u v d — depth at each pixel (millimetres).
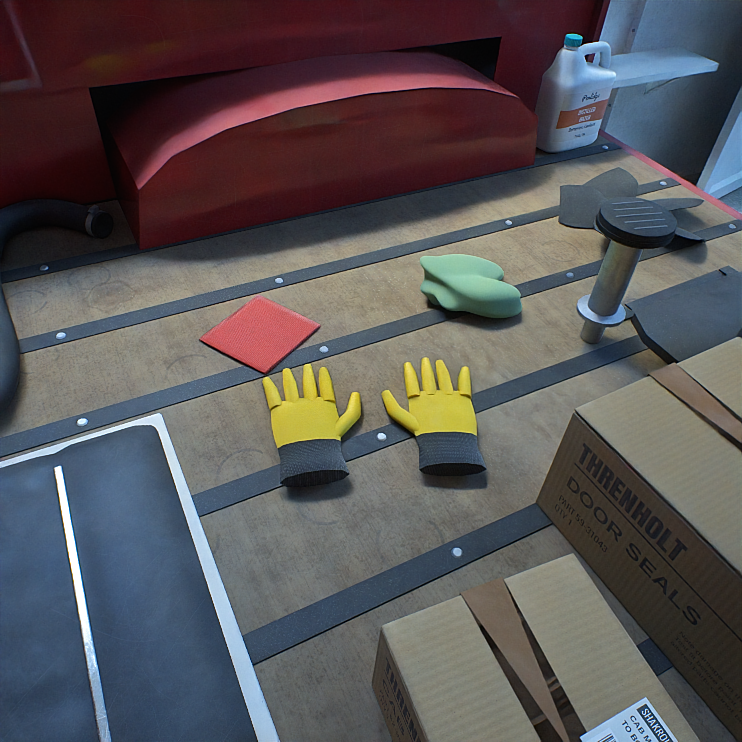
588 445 749
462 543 840
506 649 583
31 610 710
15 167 1278
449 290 1161
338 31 1398
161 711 641
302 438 924
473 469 907
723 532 639
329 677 714
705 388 784
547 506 867
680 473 689
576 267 1308
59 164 1313
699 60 2567
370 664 726
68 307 1143
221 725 635
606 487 744
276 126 1236
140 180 1206
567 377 1075
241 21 1293
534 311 1201
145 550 765
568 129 1638
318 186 1371
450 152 1475
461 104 1401
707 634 674
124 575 742
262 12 1300
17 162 1274
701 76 2935
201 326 1124
